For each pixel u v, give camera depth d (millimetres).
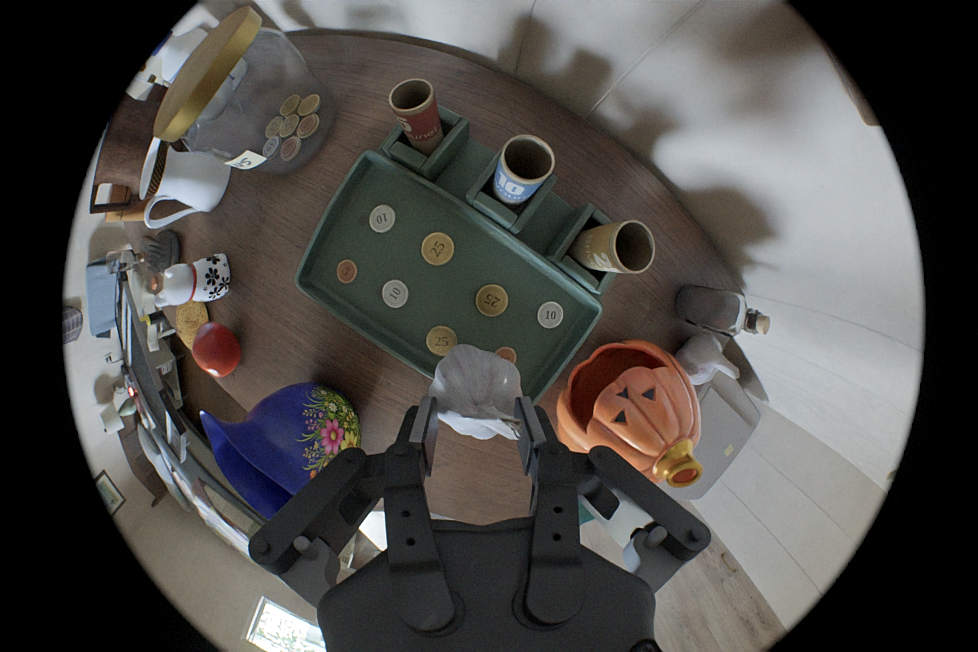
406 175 151
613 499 74
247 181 140
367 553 1460
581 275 158
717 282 207
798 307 143
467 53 144
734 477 546
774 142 57
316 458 114
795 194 69
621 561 896
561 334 198
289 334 181
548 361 202
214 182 116
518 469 234
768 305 203
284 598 660
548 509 53
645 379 132
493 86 149
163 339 727
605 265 129
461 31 114
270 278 168
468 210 154
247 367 183
